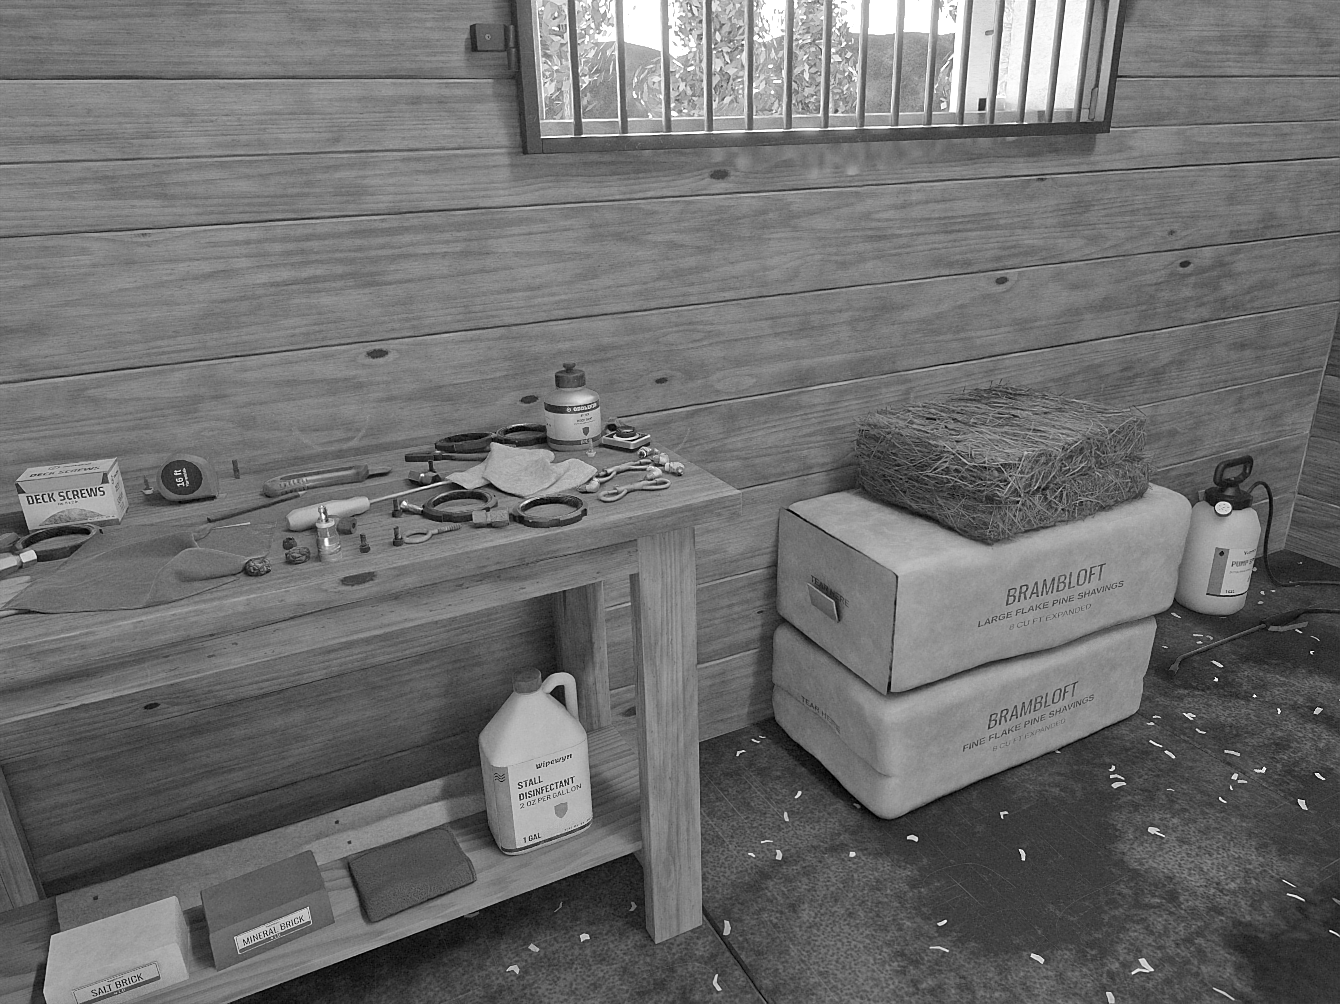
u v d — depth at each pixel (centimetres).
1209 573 249.8
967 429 179.8
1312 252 252.9
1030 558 173.1
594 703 179.1
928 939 155.0
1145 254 224.4
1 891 140.6
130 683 104.4
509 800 144.8
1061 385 225.1
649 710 139.1
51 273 128.2
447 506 128.4
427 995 147.5
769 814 184.5
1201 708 213.7
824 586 183.9
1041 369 220.3
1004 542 171.7
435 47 140.7
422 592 116.8
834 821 182.1
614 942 156.2
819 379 192.3
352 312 147.3
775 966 150.8
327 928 136.6
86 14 121.2
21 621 100.2
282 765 166.1
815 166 176.1
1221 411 257.0
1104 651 194.2
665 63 152.9
